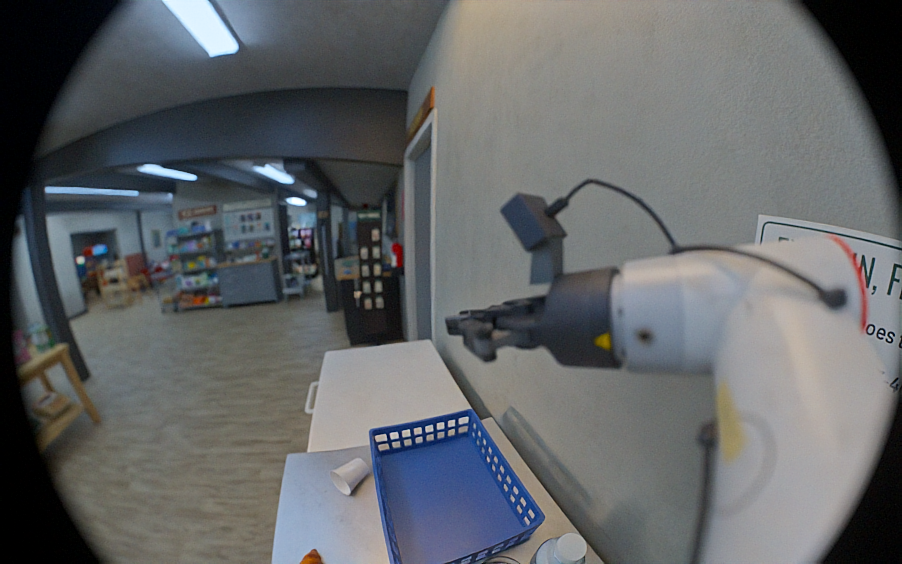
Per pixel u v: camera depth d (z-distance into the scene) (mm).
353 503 422
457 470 532
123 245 4099
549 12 349
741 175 168
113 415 974
